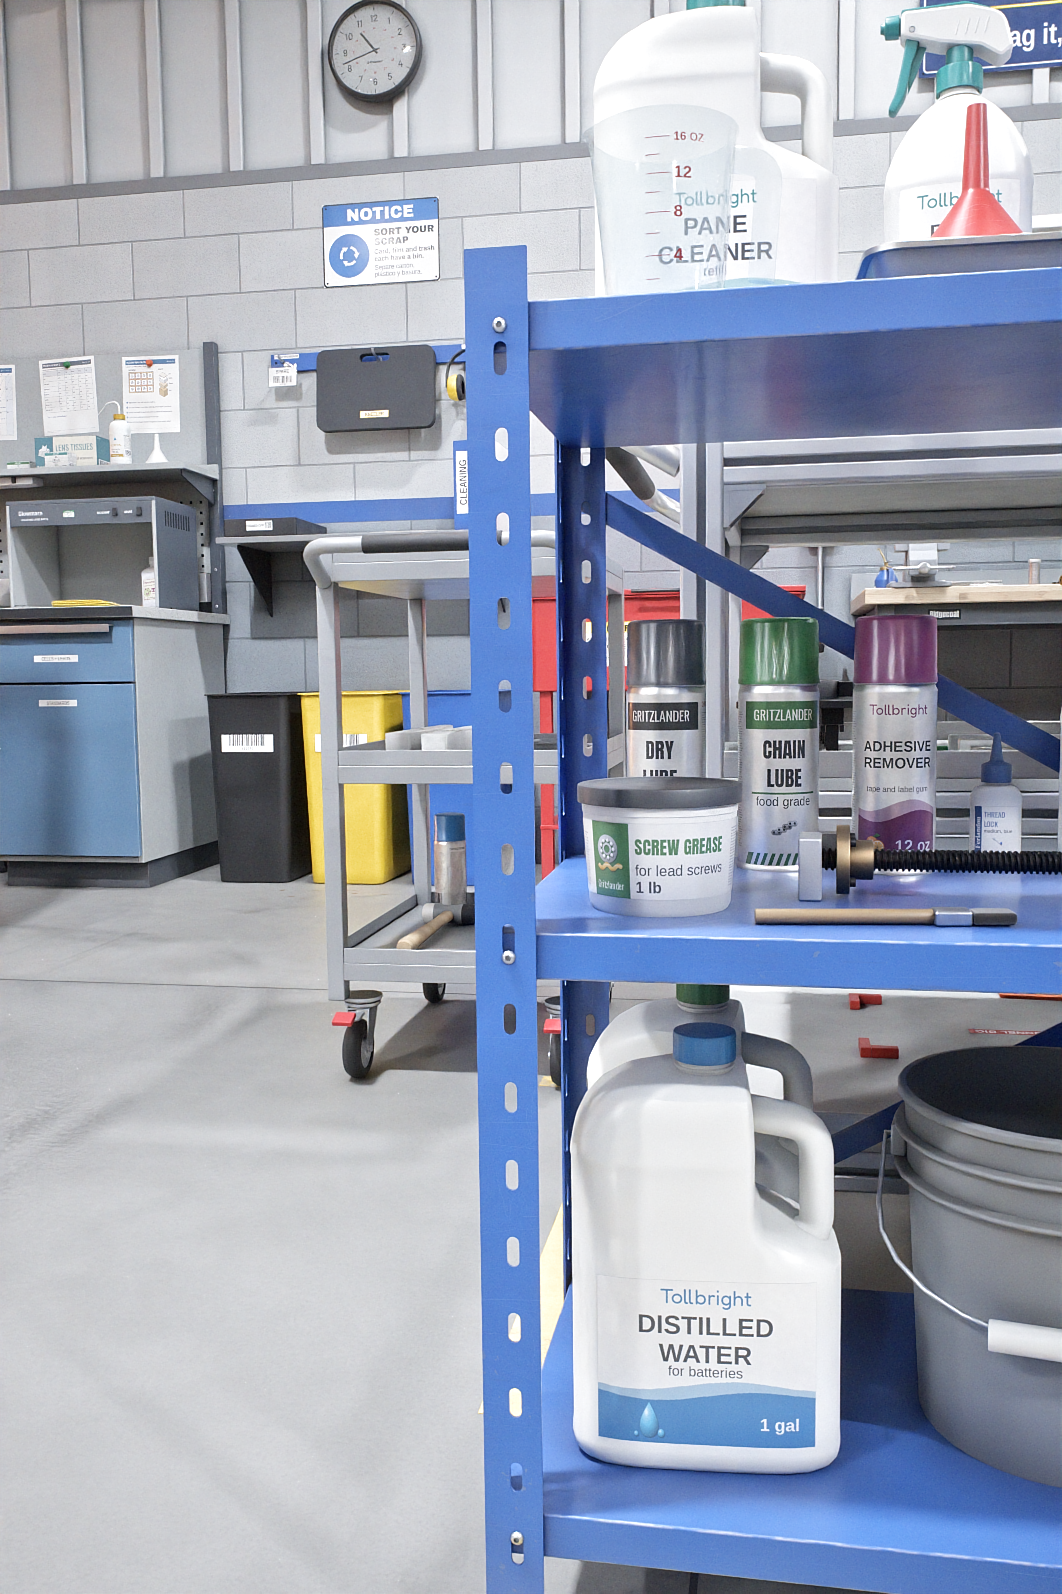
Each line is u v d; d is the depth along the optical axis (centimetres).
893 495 160.8
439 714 418.3
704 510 122.6
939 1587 81.3
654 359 81.2
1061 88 420.9
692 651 104.8
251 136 468.3
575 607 115.1
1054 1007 171.5
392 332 462.9
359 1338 136.4
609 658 263.8
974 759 119.3
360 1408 123.4
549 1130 197.5
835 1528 83.7
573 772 116.5
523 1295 83.8
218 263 471.6
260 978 298.7
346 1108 208.6
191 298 474.5
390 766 216.9
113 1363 132.0
